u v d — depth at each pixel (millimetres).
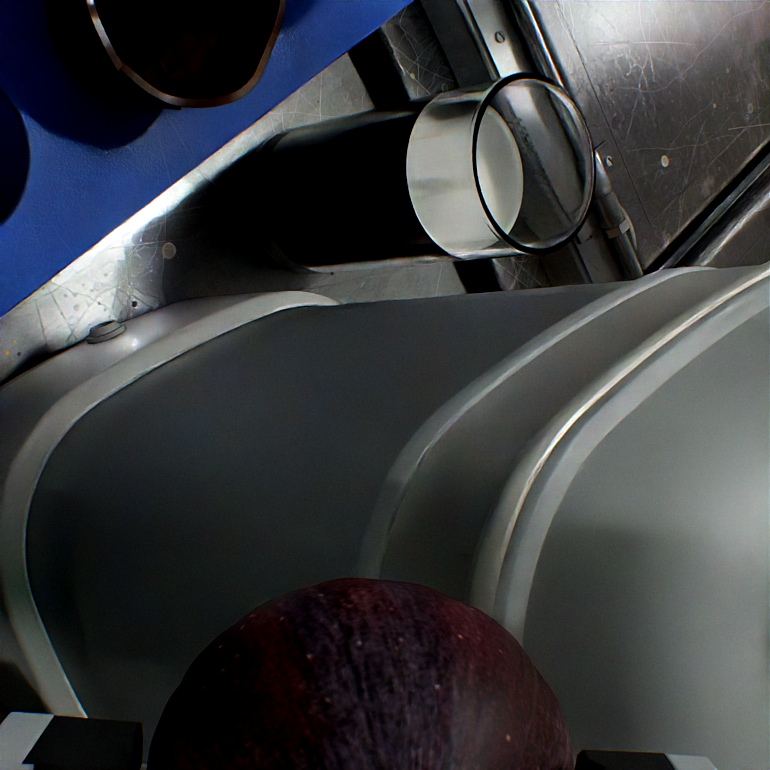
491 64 603
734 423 244
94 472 370
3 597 396
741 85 725
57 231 373
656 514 229
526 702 144
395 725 133
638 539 228
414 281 605
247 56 383
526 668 148
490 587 232
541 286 663
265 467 308
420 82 606
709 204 757
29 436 400
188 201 524
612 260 661
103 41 347
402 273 600
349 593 146
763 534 233
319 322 406
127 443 367
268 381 356
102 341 461
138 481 349
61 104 373
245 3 387
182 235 522
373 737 133
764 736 230
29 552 390
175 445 347
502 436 256
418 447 269
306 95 562
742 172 779
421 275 608
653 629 222
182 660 327
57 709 406
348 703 134
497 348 308
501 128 494
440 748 134
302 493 291
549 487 236
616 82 653
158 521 333
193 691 142
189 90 386
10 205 470
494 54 602
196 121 403
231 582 302
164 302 517
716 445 240
